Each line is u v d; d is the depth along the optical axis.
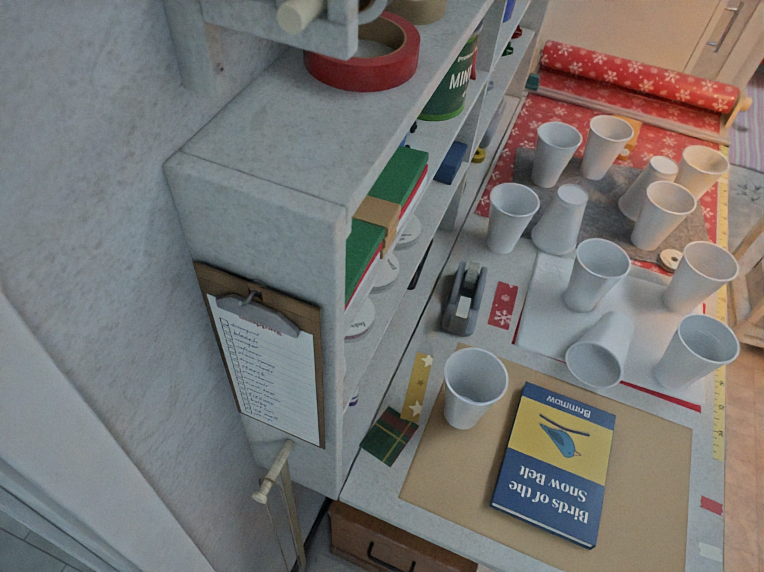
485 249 1.137
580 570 0.764
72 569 1.522
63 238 0.337
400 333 0.994
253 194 0.384
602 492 0.812
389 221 0.595
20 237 0.308
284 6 0.289
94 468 0.430
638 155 1.369
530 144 1.371
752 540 1.678
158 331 0.471
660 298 1.081
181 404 0.557
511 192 1.096
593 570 0.765
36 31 0.275
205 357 0.571
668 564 0.776
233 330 0.523
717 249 1.008
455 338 0.995
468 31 0.562
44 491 0.393
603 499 0.828
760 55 2.017
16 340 0.314
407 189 0.632
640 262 1.140
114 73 0.331
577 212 1.064
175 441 0.572
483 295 1.061
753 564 1.635
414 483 0.826
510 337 1.003
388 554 1.378
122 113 0.348
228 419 0.688
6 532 1.570
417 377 0.939
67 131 0.313
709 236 1.201
